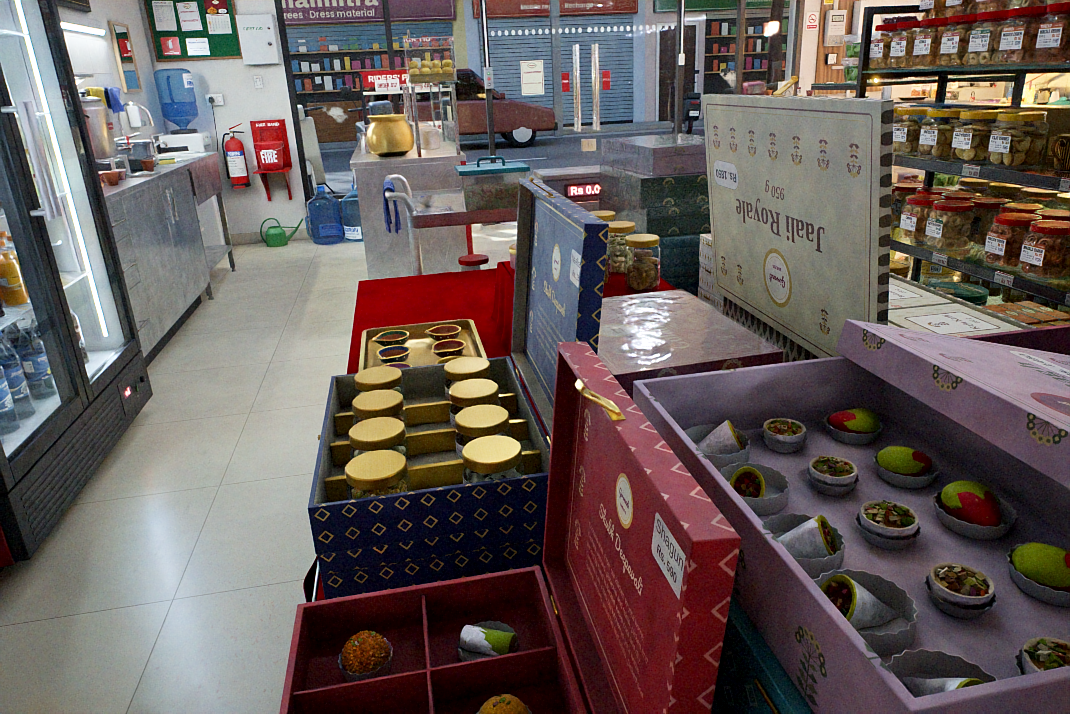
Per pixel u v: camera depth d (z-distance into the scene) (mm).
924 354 552
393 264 3823
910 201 2364
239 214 6324
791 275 977
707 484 466
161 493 2462
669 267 1779
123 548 2172
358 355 1529
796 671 374
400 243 3794
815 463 546
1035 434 445
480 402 935
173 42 5785
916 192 2519
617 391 496
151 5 5675
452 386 969
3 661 1754
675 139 1891
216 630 1822
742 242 1109
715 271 1241
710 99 1119
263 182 6163
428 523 760
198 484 2508
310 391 3234
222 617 1866
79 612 1910
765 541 393
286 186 6322
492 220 2229
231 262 5438
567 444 616
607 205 2025
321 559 748
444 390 1095
